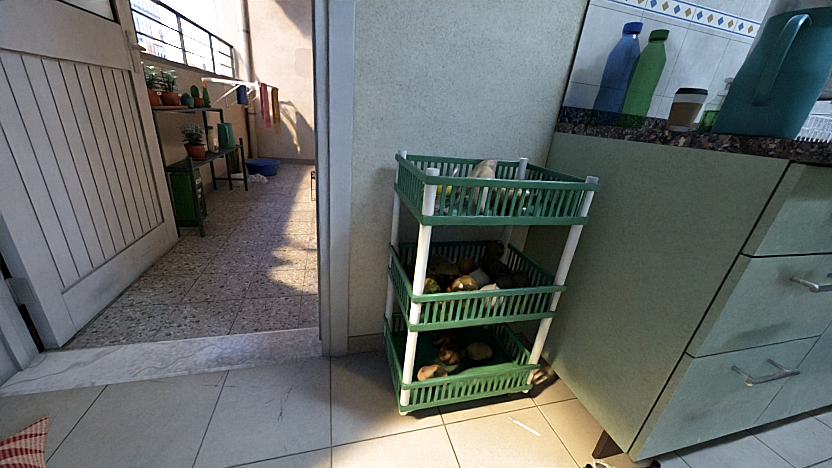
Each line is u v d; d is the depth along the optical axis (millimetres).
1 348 864
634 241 722
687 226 615
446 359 967
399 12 742
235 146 2555
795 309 639
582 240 870
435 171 579
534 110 933
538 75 894
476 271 896
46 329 966
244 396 910
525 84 894
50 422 789
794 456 901
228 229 2026
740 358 662
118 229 1297
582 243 871
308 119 4216
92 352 1000
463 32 796
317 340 1149
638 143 711
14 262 874
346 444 812
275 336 1148
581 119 972
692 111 747
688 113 751
